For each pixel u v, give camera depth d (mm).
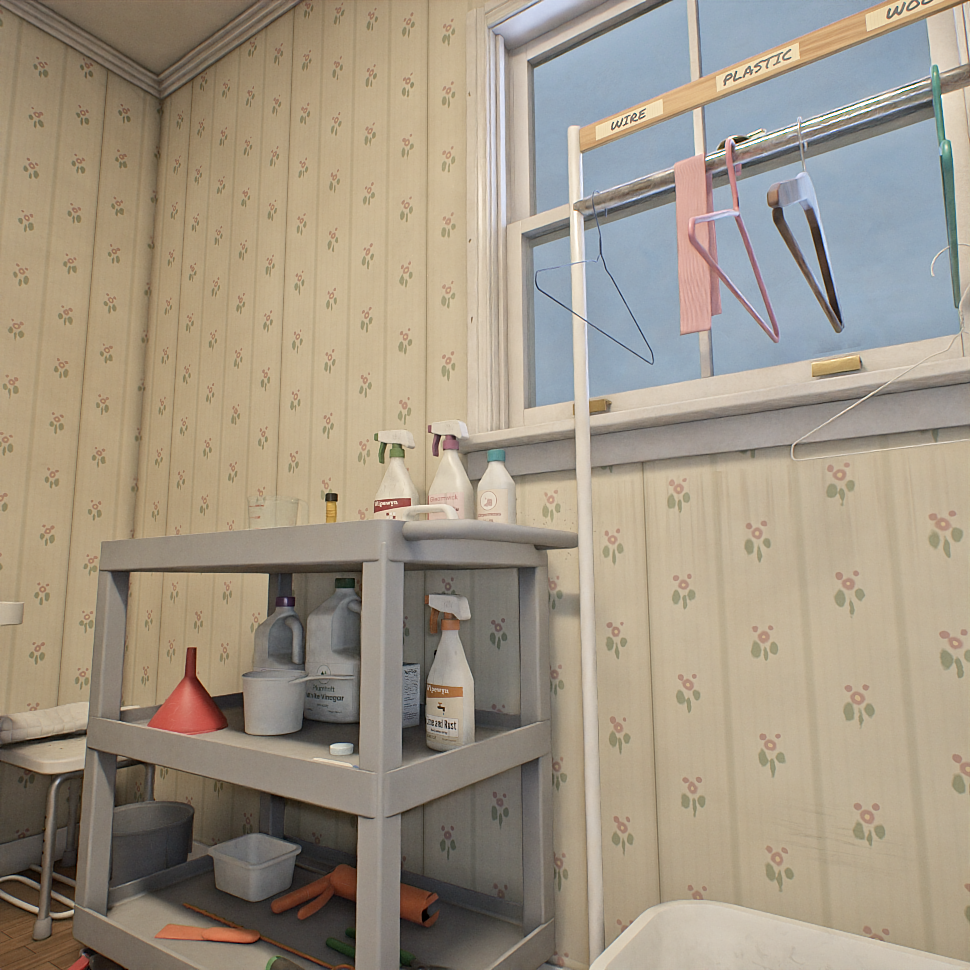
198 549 1199
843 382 1040
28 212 2089
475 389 1509
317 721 1428
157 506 2200
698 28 1433
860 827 1026
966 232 1073
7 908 1692
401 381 1660
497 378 1517
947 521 1009
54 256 2139
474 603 1465
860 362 1136
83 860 1297
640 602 1259
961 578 992
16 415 2014
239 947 1192
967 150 1085
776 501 1146
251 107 2158
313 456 1808
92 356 2207
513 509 1297
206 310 2170
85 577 2130
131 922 1284
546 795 1245
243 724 1403
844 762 1048
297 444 1849
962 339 1060
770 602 1133
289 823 1702
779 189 720
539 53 1640
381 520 967
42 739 1786
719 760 1150
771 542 1143
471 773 1068
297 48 2056
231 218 2150
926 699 999
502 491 1286
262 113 2121
